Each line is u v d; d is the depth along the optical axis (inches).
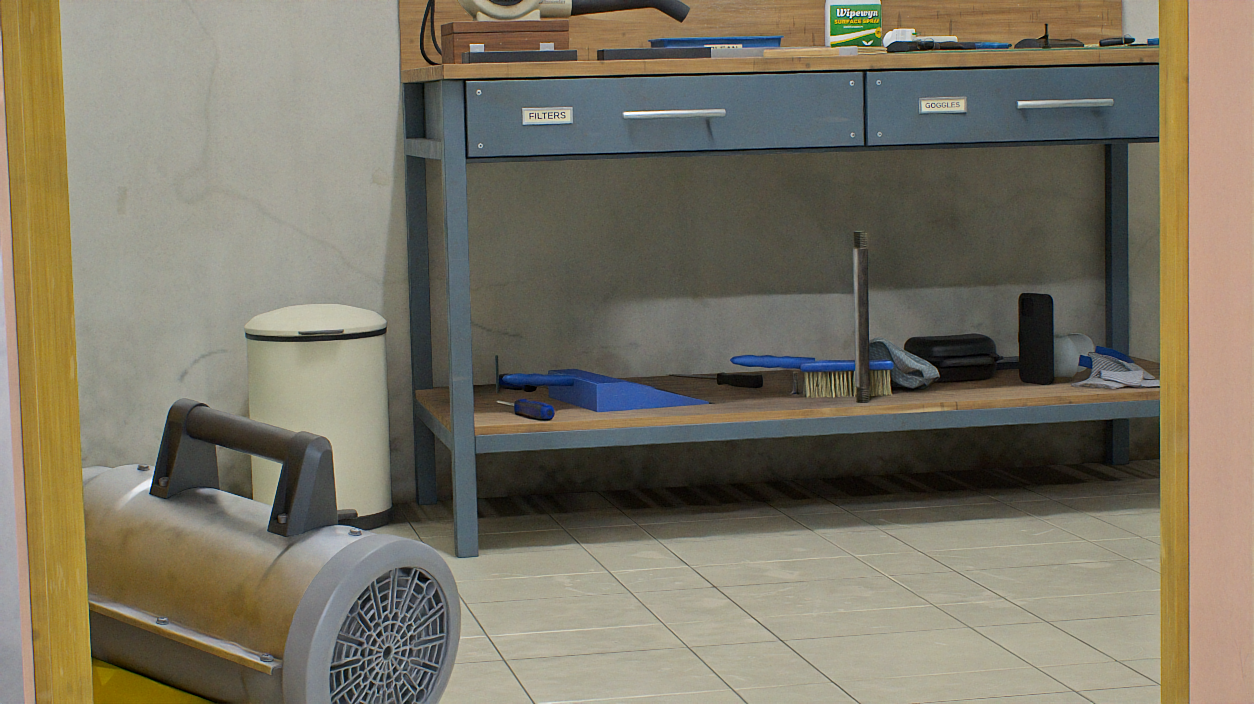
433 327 186.88
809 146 165.73
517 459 189.18
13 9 74.13
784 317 192.37
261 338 174.14
